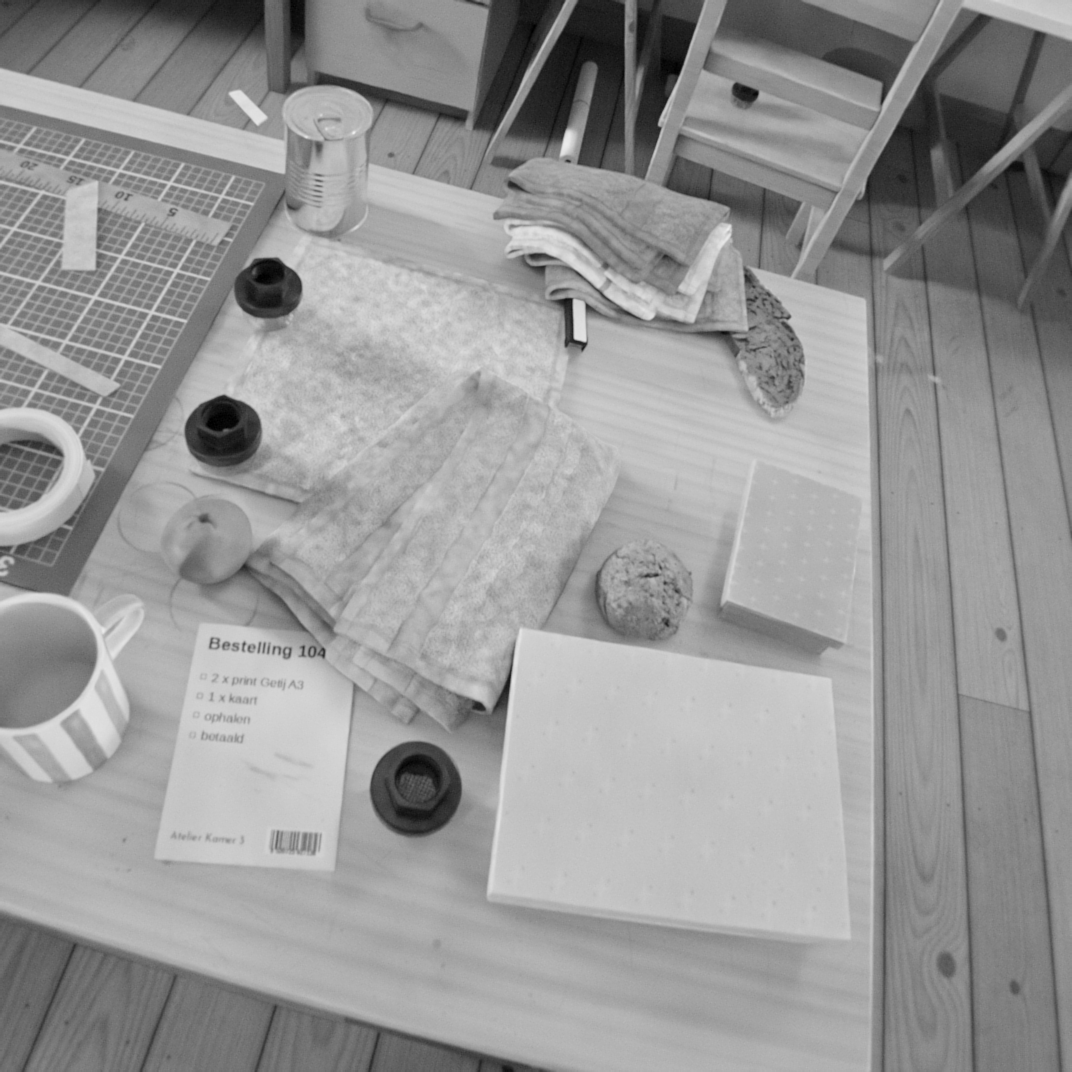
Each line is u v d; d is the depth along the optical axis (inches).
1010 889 57.74
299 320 31.63
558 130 96.91
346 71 91.41
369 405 30.02
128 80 91.37
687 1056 20.68
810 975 22.10
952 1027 52.37
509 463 27.96
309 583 25.15
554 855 21.12
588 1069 20.26
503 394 28.87
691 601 26.85
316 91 32.64
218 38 97.61
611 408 31.68
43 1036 45.59
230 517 25.10
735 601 26.46
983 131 106.13
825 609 26.74
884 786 60.73
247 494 27.62
